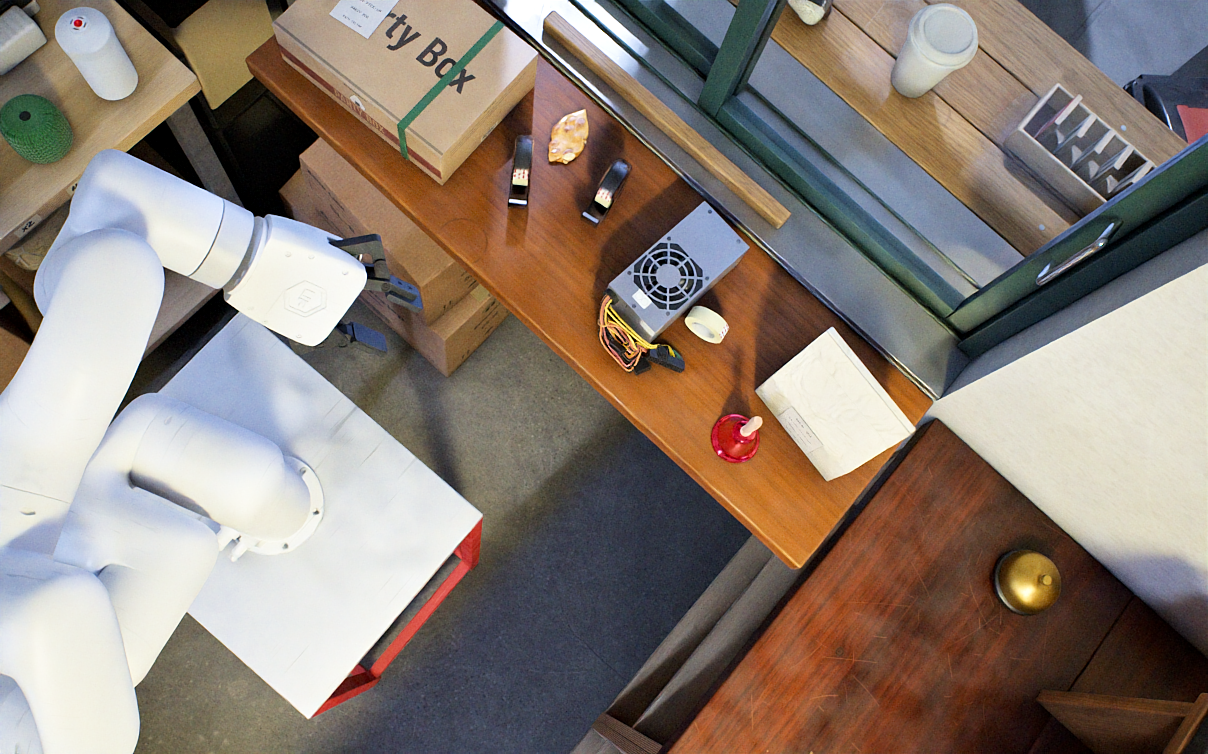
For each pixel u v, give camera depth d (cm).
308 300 95.1
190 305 200.7
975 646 134.4
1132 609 138.3
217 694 206.6
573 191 140.1
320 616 128.4
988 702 132.8
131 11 161.4
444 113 131.4
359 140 138.1
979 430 136.5
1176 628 138.4
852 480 134.8
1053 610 136.9
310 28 132.0
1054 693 130.5
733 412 135.1
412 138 130.8
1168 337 97.8
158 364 221.4
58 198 137.5
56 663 73.6
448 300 194.0
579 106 143.4
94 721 77.4
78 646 74.9
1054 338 111.6
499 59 134.2
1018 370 119.7
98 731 77.9
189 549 96.2
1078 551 139.4
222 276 89.8
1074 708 125.8
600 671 216.8
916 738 130.5
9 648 71.9
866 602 134.1
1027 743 132.1
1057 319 116.8
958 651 134.0
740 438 129.2
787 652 131.2
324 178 179.5
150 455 100.6
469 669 213.7
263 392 134.4
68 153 137.9
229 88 182.0
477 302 202.3
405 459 134.5
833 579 134.3
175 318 199.7
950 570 136.5
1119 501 125.2
